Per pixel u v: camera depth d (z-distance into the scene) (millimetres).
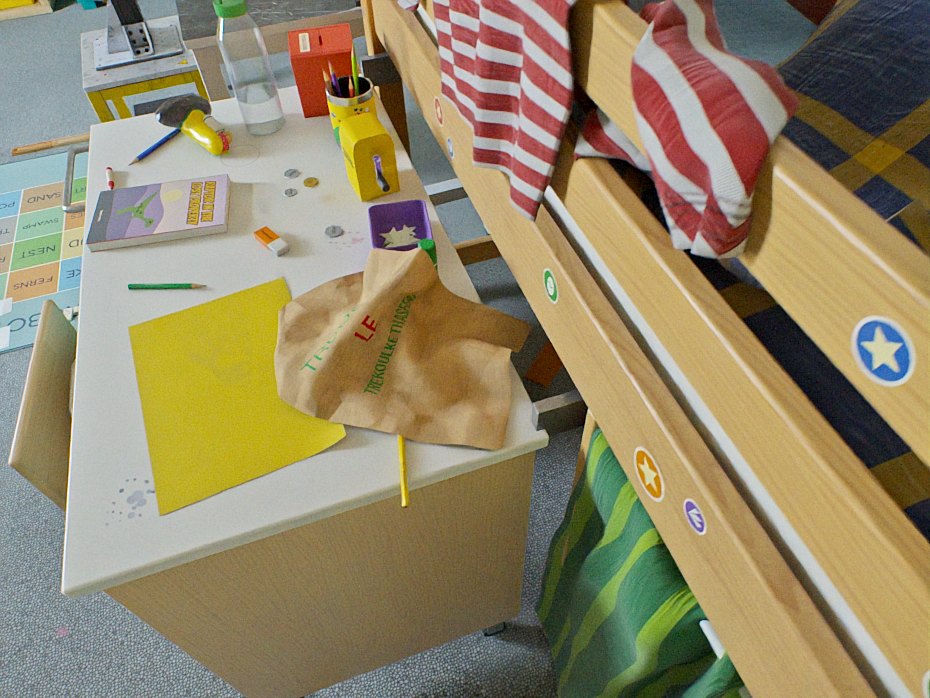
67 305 1887
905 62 484
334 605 897
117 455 724
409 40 991
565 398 713
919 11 494
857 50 513
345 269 908
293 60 1084
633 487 634
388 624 1027
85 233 975
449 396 752
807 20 843
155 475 705
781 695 453
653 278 470
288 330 809
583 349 639
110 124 1172
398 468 703
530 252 714
